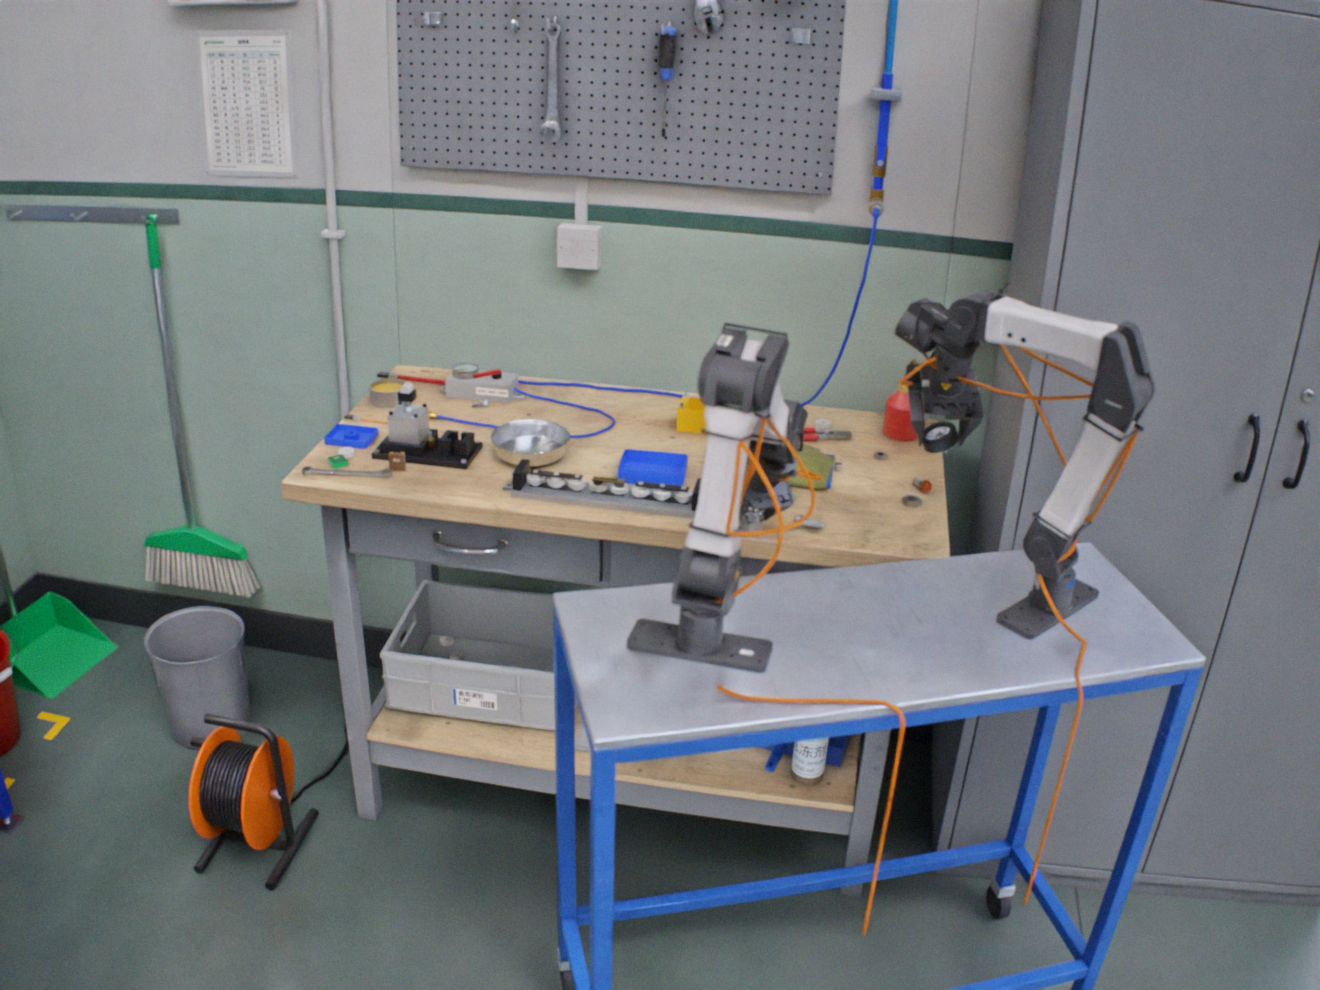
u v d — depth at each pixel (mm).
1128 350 1594
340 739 2845
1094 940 1994
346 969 2220
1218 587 2095
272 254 2661
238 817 2351
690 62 2296
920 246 2398
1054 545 1752
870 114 2301
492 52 2353
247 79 2483
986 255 2381
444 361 2702
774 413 1758
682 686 1633
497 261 2575
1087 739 2286
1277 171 1764
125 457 2985
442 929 2330
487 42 2345
